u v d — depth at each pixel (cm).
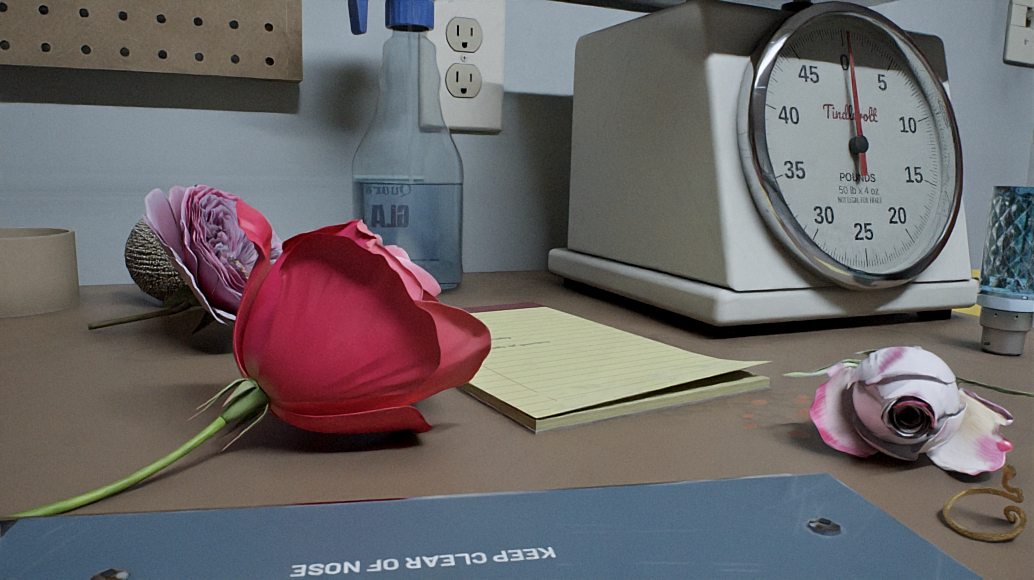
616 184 52.6
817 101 45.2
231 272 35.9
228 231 38.9
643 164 49.3
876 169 46.7
